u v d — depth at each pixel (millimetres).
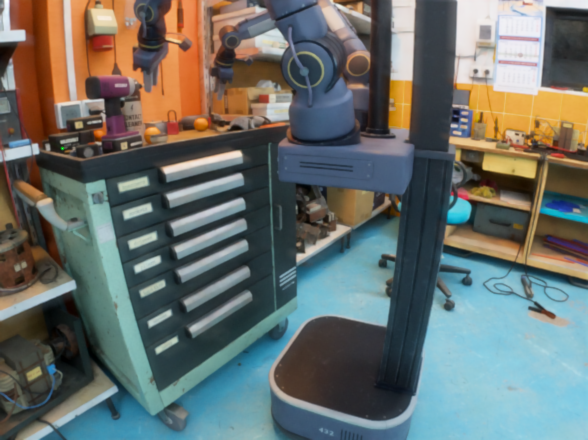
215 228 1049
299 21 558
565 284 1954
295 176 712
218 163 981
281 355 1146
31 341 950
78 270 991
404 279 860
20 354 831
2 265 792
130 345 872
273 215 1279
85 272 942
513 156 1930
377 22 727
